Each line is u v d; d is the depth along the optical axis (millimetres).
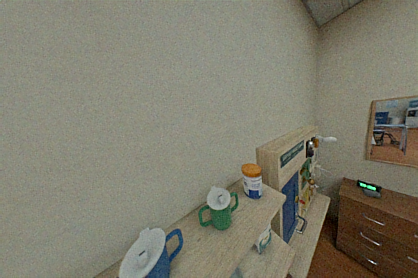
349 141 1144
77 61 207
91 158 226
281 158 503
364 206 893
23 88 176
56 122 197
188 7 326
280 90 728
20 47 172
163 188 316
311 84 1157
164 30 292
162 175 312
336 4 918
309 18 984
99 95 227
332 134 1246
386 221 813
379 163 1010
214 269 222
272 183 539
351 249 1019
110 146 242
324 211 854
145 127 280
